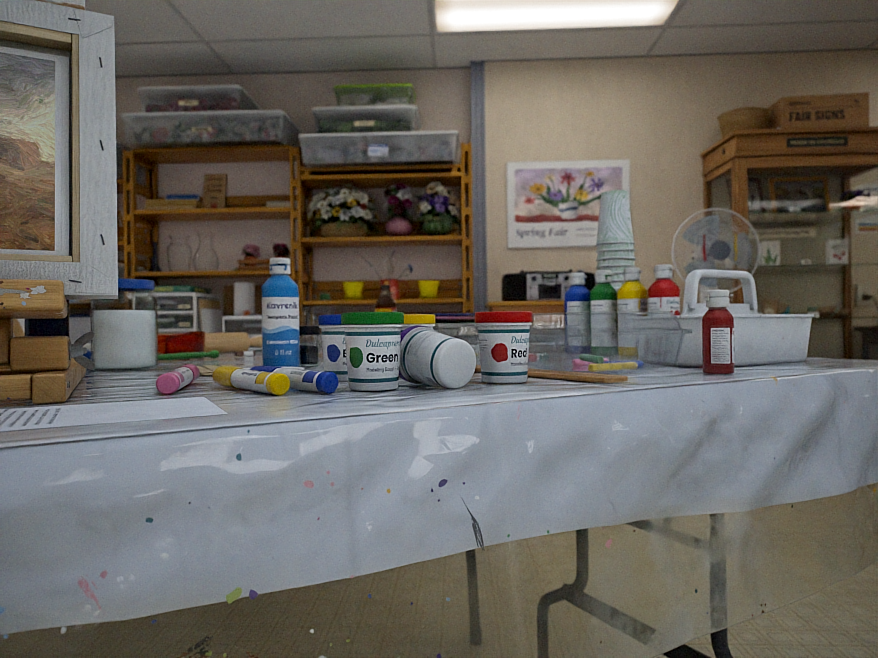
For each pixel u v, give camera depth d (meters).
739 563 1.999
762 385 0.671
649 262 3.549
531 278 3.097
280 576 0.388
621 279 1.247
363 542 0.414
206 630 1.602
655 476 0.560
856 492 2.807
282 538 0.391
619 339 1.139
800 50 3.499
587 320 1.222
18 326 2.997
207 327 3.440
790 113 3.190
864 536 2.236
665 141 3.547
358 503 0.421
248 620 1.653
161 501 0.361
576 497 0.513
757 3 2.975
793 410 0.675
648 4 2.974
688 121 3.543
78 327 3.322
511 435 0.492
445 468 0.449
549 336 1.499
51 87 0.579
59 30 0.579
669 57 3.548
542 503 0.497
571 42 3.354
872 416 0.762
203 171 3.729
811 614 1.648
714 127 3.537
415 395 0.548
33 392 0.507
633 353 1.119
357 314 0.573
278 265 0.896
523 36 3.279
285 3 2.911
